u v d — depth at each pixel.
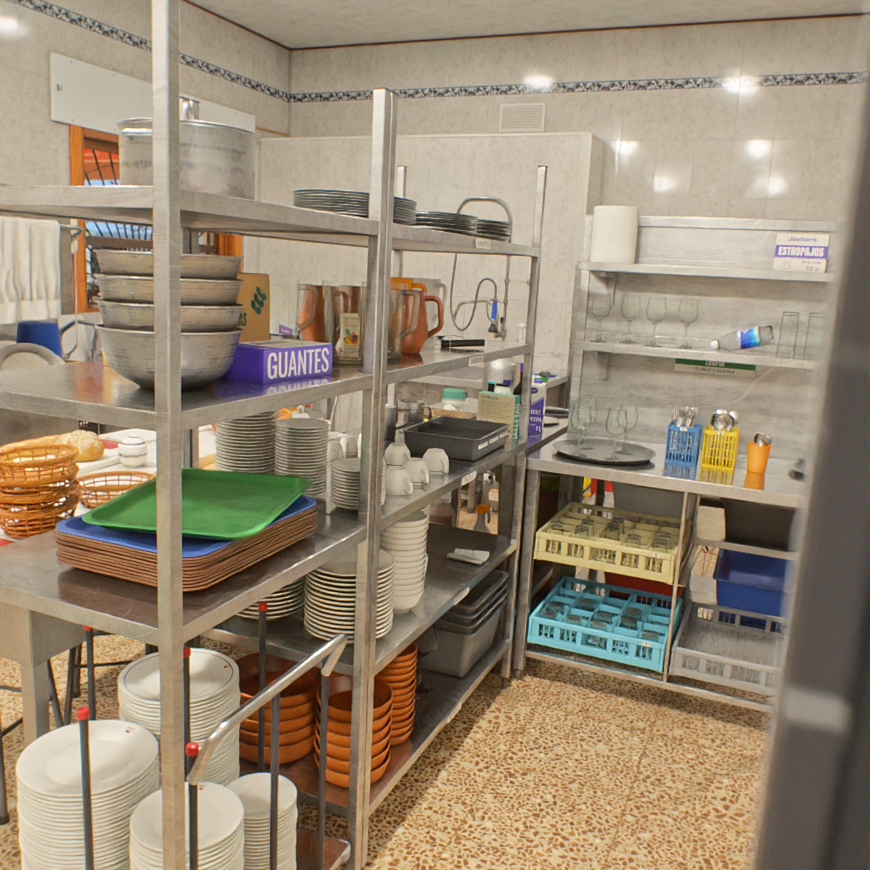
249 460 2.190
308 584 2.071
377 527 1.894
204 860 1.500
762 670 2.796
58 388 1.386
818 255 2.874
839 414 0.127
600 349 3.163
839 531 0.129
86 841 1.510
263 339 1.821
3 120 4.429
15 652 1.803
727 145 5.528
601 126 5.834
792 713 0.136
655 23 5.553
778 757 0.139
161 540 1.251
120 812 1.607
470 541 2.932
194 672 1.966
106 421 1.261
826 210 5.353
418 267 6.128
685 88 5.576
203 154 1.421
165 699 1.300
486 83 6.112
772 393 3.166
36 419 3.940
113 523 1.453
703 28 5.473
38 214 1.588
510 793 2.462
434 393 5.348
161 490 1.235
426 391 5.369
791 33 5.273
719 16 5.332
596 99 5.818
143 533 1.535
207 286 1.356
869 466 0.126
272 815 1.647
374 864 2.136
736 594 3.426
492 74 6.084
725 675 2.851
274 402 1.455
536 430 3.464
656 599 3.401
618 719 2.912
